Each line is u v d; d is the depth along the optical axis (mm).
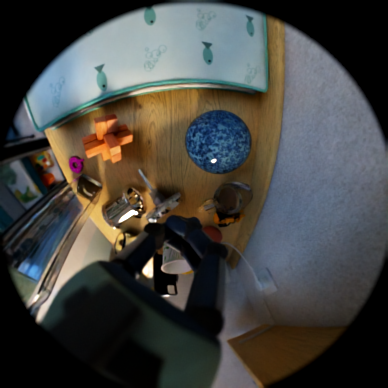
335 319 60
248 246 389
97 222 238
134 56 65
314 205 133
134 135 160
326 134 86
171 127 169
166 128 168
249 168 252
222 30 57
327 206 109
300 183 156
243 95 151
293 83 95
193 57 80
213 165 168
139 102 131
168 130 171
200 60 84
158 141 178
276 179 217
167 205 178
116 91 88
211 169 180
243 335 232
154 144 179
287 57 75
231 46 72
